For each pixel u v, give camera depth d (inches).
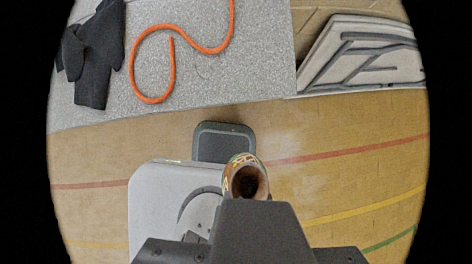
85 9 17.04
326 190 56.87
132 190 15.83
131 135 53.08
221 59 18.15
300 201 56.65
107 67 17.08
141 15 17.49
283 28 18.25
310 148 55.84
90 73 16.76
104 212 53.96
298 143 55.57
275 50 18.34
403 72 44.05
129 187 15.83
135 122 52.93
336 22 24.70
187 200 16.05
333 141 56.08
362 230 58.46
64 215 53.28
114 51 16.83
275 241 2.00
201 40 17.95
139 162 53.65
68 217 53.41
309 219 57.15
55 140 51.72
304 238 2.06
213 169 16.80
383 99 56.18
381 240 59.22
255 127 54.69
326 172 56.53
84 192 53.27
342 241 58.26
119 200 53.99
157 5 17.52
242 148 44.04
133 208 15.93
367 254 59.20
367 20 25.07
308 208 56.91
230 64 18.21
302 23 27.98
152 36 17.68
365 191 57.65
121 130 52.85
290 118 55.03
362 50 31.54
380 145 56.98
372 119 56.35
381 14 24.77
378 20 25.14
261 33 18.18
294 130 55.29
